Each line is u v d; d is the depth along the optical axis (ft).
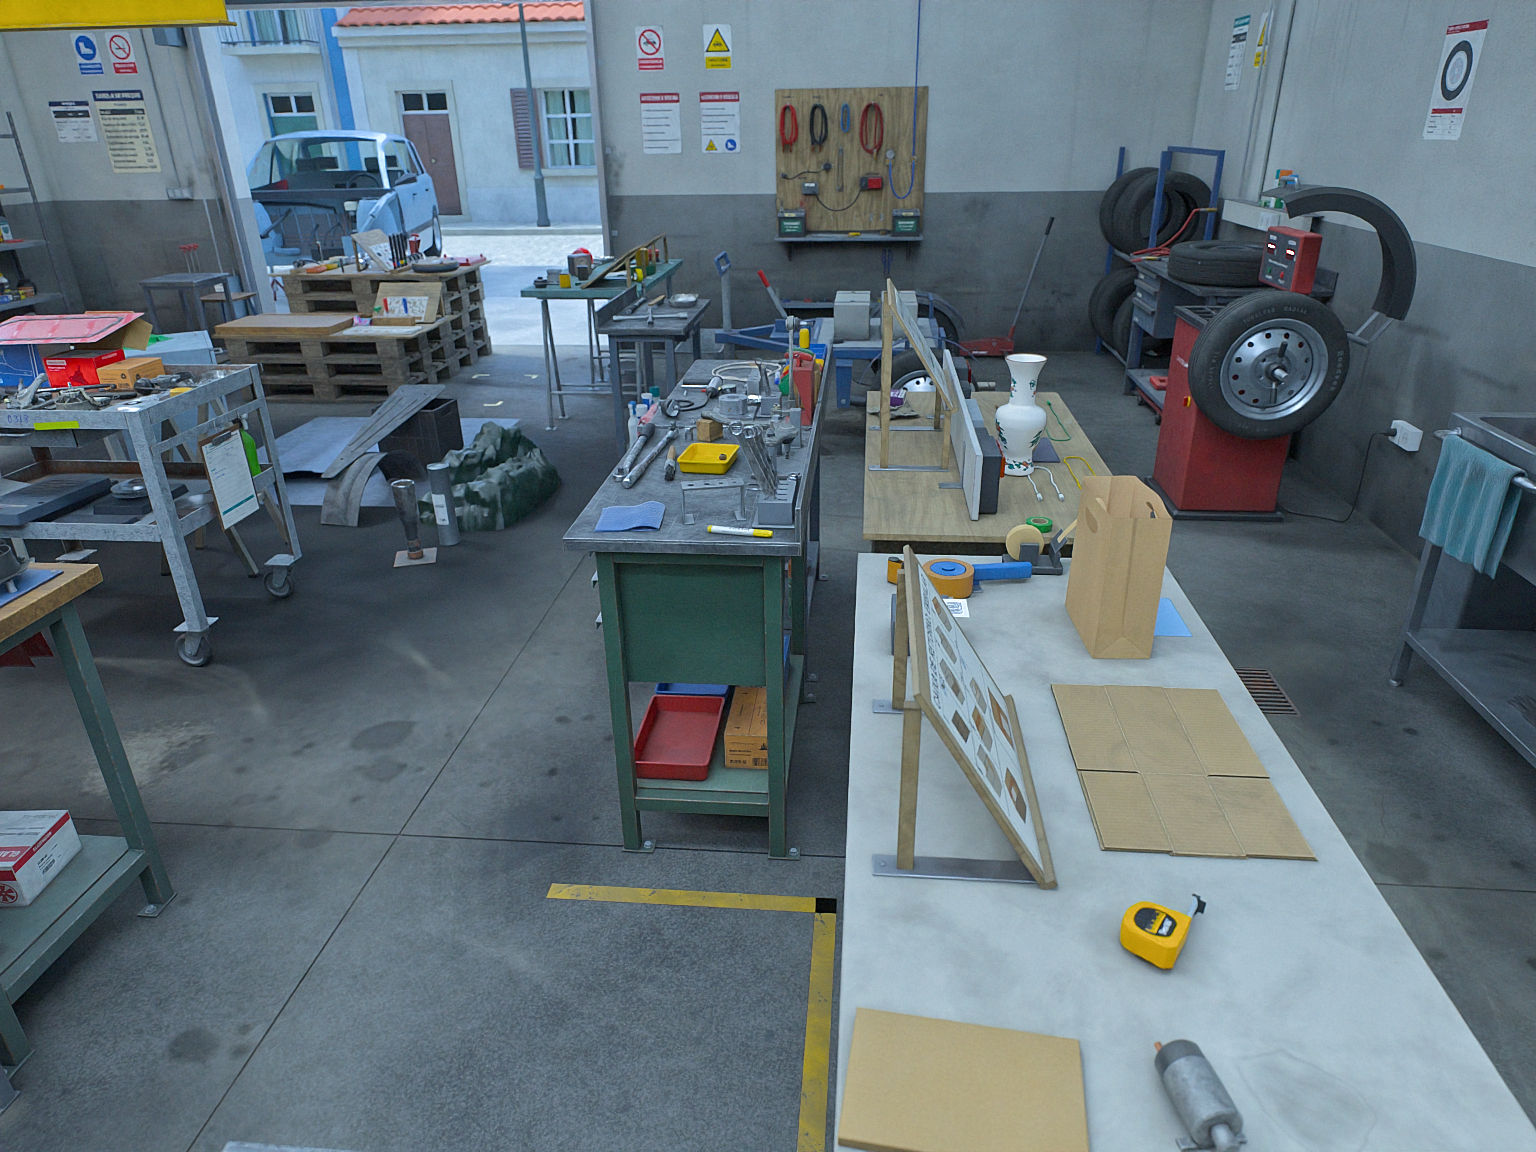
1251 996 3.703
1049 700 5.606
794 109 23.955
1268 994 3.710
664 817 8.729
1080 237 24.672
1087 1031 3.571
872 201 24.709
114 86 25.270
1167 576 7.095
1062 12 22.707
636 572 7.379
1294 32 17.930
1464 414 9.373
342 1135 6.013
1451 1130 3.204
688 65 23.867
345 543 14.613
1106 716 5.404
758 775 8.318
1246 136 20.118
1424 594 10.079
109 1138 6.018
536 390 22.922
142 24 8.509
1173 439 15.372
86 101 25.482
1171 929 3.843
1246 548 13.964
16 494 11.121
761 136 24.374
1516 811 8.635
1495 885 7.813
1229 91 21.149
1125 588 5.829
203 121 25.428
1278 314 13.021
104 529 10.527
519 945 7.388
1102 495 6.356
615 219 25.509
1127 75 23.113
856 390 22.489
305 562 13.992
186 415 15.282
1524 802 8.746
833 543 14.347
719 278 25.888
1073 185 24.194
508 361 25.801
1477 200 12.377
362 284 23.666
